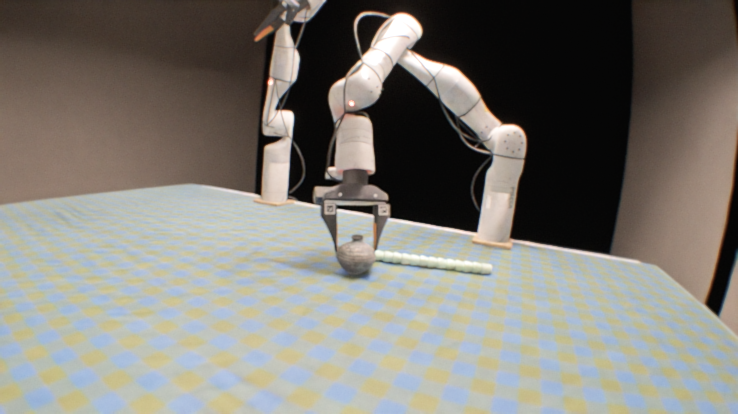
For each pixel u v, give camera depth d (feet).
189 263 2.035
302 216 3.722
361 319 1.611
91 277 1.590
